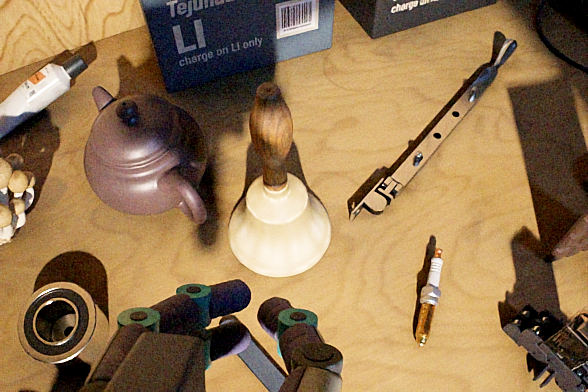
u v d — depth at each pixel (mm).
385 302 378
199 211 360
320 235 395
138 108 367
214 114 475
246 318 372
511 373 347
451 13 544
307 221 376
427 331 356
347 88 492
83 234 409
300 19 471
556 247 374
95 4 500
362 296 381
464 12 556
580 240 370
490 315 371
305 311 198
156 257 398
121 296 381
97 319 344
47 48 516
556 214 417
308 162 445
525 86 496
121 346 147
